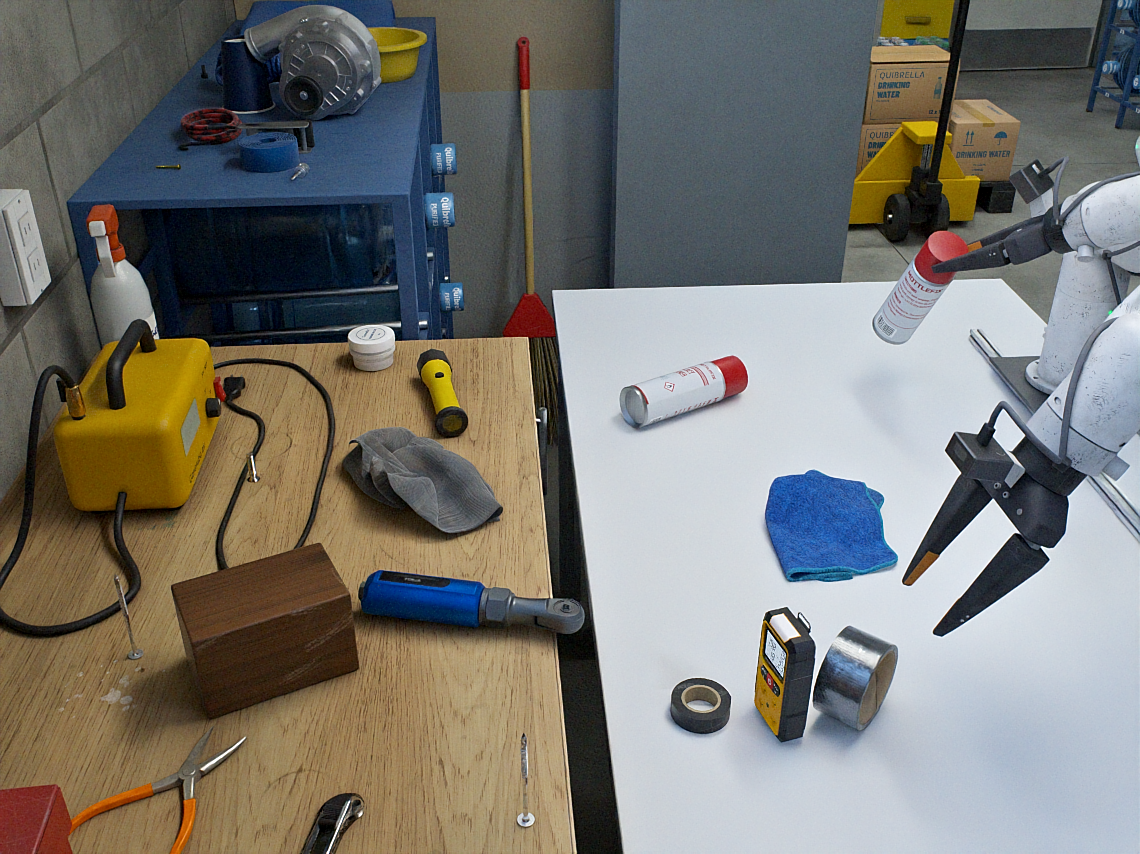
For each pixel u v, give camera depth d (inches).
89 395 48.99
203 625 37.95
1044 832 41.24
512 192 113.11
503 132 109.97
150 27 76.55
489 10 104.16
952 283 84.86
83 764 37.33
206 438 52.72
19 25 54.80
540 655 41.87
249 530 48.74
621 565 55.03
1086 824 41.55
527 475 52.48
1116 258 61.00
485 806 35.80
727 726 45.81
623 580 54.02
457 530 48.35
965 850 40.56
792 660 42.62
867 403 68.94
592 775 80.69
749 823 41.61
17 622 42.96
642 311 80.59
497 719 39.07
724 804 42.37
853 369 72.82
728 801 42.50
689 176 106.71
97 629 43.16
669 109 102.74
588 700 87.16
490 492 51.15
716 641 50.25
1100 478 60.20
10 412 52.19
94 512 49.84
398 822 35.27
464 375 61.08
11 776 36.89
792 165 109.83
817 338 76.76
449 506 50.14
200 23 89.88
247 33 73.09
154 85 76.76
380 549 47.54
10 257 50.55
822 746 44.87
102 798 36.10
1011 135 175.64
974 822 41.64
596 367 73.11
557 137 110.61
